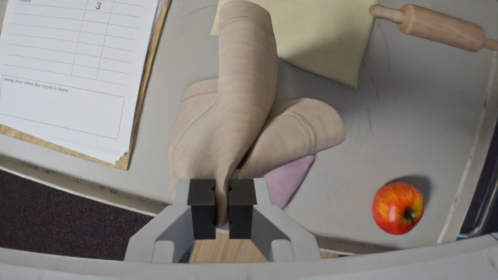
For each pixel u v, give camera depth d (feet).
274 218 0.322
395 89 1.309
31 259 0.220
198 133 0.651
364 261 0.242
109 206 4.036
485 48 1.319
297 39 1.216
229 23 0.605
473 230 1.416
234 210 0.347
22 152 1.196
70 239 4.066
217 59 1.217
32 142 1.179
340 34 1.229
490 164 4.550
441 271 0.225
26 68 1.102
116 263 0.232
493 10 1.287
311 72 1.248
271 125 0.485
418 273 0.226
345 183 1.363
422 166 1.391
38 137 1.174
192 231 0.356
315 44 1.227
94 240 4.102
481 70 1.338
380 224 1.260
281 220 0.319
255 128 0.469
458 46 1.216
